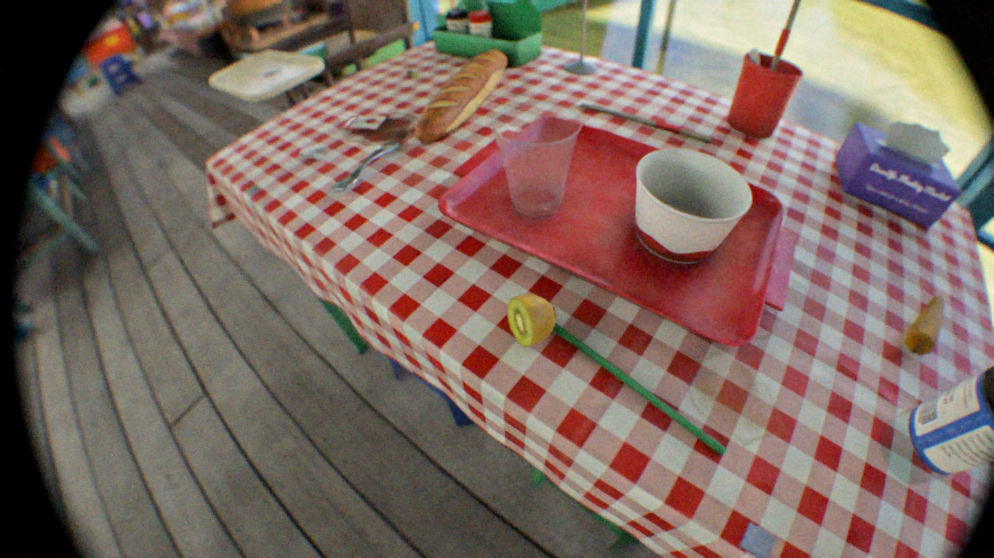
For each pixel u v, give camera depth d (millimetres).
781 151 518
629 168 477
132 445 973
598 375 317
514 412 313
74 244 1675
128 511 846
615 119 565
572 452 290
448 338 343
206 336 1229
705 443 274
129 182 2010
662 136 534
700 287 360
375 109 624
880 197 427
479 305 362
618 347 331
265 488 921
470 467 963
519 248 371
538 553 833
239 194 518
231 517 867
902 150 403
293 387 1108
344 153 540
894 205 423
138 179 2013
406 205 455
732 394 299
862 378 297
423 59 766
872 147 404
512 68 704
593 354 321
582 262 383
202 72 3367
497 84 656
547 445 317
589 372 319
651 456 274
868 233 410
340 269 398
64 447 949
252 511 881
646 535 320
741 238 399
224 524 865
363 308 410
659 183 407
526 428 321
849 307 344
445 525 877
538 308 310
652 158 377
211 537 830
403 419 1045
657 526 286
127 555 770
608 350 330
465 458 978
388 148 521
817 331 330
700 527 242
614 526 704
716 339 303
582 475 310
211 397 1085
